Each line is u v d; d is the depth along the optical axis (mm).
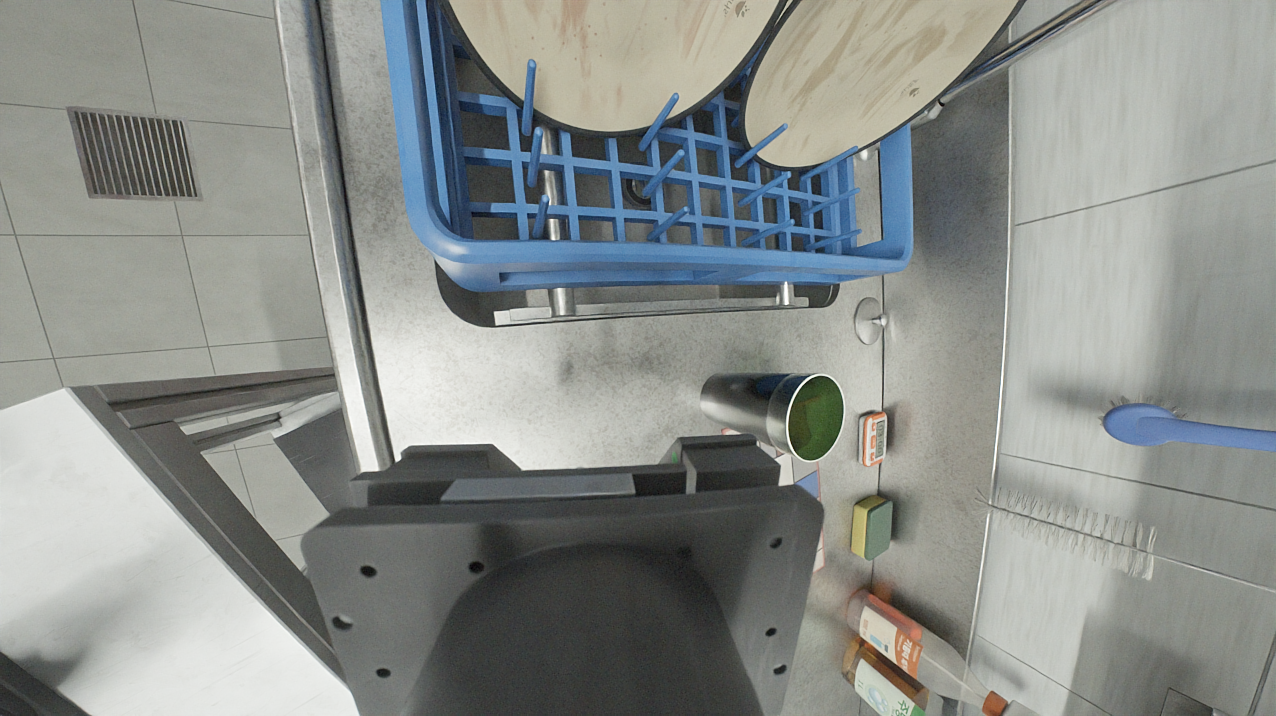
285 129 778
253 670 242
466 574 55
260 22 733
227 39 713
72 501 194
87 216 651
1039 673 359
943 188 386
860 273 332
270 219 786
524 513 56
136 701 213
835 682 543
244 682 240
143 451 214
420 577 54
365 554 52
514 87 217
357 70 213
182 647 223
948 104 365
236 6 712
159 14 662
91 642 202
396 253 235
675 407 346
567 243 191
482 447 88
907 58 257
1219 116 220
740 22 204
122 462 203
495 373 273
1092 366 301
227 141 735
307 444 677
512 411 281
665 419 342
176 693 223
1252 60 204
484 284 232
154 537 212
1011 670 385
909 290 444
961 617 423
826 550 483
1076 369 312
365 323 233
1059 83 292
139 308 700
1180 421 230
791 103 288
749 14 199
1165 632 271
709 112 618
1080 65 278
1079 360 310
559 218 279
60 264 640
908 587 491
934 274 412
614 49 219
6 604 184
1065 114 292
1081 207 293
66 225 639
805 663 497
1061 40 285
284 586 268
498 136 493
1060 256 312
